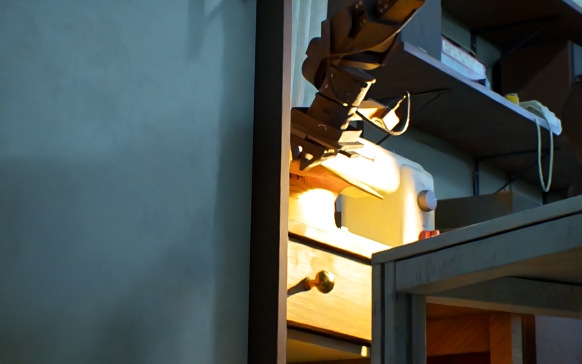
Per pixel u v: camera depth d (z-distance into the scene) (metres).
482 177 3.689
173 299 1.622
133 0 1.645
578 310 1.753
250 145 1.786
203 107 1.720
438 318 2.642
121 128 1.594
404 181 2.646
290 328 2.067
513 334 2.560
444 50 3.247
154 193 1.623
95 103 1.566
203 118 1.717
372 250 2.169
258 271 1.743
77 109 1.541
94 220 1.536
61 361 1.465
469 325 2.609
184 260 1.648
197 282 1.661
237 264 1.727
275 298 1.722
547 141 3.516
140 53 1.640
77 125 1.537
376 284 1.661
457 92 3.172
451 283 1.586
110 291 1.540
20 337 1.424
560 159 3.665
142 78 1.637
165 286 1.614
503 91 3.771
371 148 2.584
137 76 1.630
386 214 2.642
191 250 1.661
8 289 1.421
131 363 1.549
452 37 3.672
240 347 1.708
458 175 3.586
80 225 1.518
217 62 1.756
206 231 1.689
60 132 1.515
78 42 1.558
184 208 1.662
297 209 2.198
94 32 1.582
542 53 3.739
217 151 1.729
